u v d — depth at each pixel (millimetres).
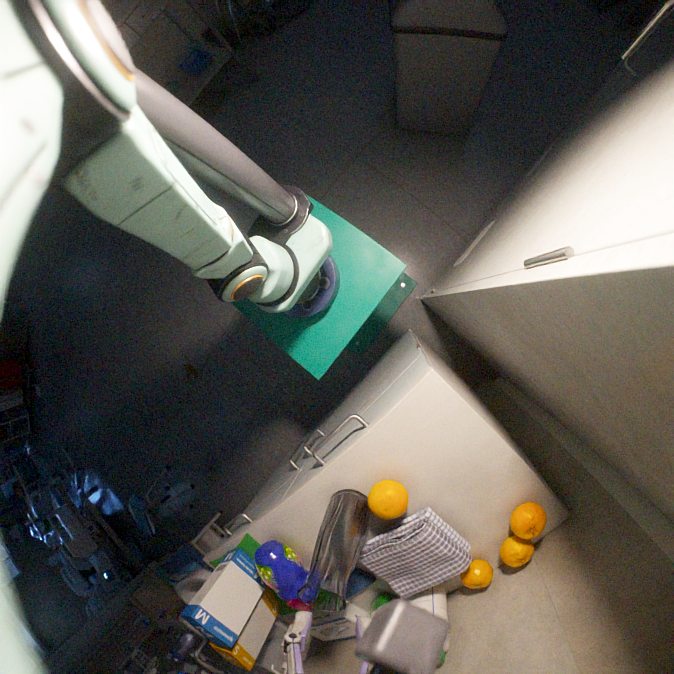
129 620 1325
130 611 1412
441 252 1112
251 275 301
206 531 1546
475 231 1056
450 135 1004
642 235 69
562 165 306
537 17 656
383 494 365
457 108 799
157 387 1678
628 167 101
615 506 255
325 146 1165
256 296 369
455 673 225
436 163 1049
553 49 698
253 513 666
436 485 391
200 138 169
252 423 1489
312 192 1218
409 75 673
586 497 326
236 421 1519
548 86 782
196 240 182
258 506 700
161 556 2228
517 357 436
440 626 52
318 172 1195
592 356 160
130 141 74
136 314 1647
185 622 856
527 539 329
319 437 849
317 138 1167
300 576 426
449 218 1078
